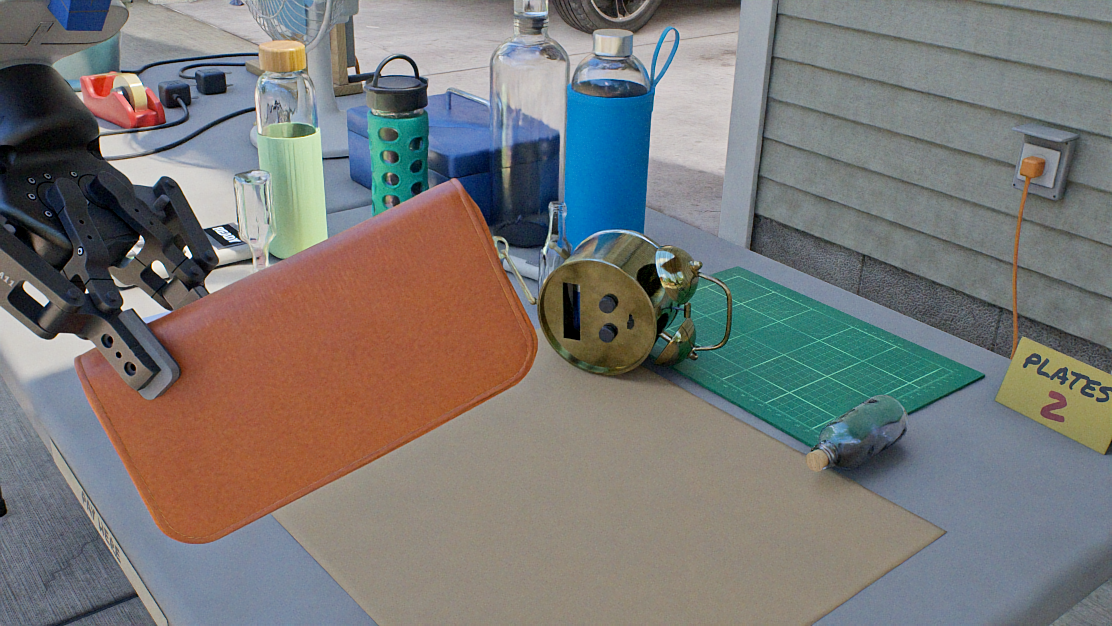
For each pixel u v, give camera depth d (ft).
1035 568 2.342
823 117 9.384
